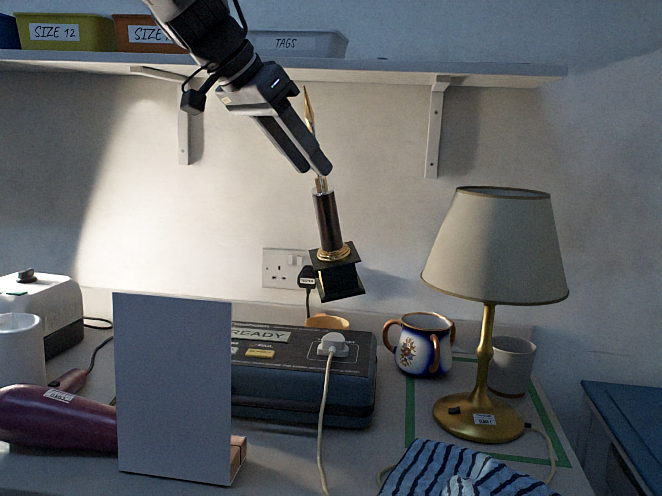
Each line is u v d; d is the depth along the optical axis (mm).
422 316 1112
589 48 1046
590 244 1117
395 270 1187
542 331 1167
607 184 1089
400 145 1133
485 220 771
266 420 880
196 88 1170
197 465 711
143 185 1232
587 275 1130
